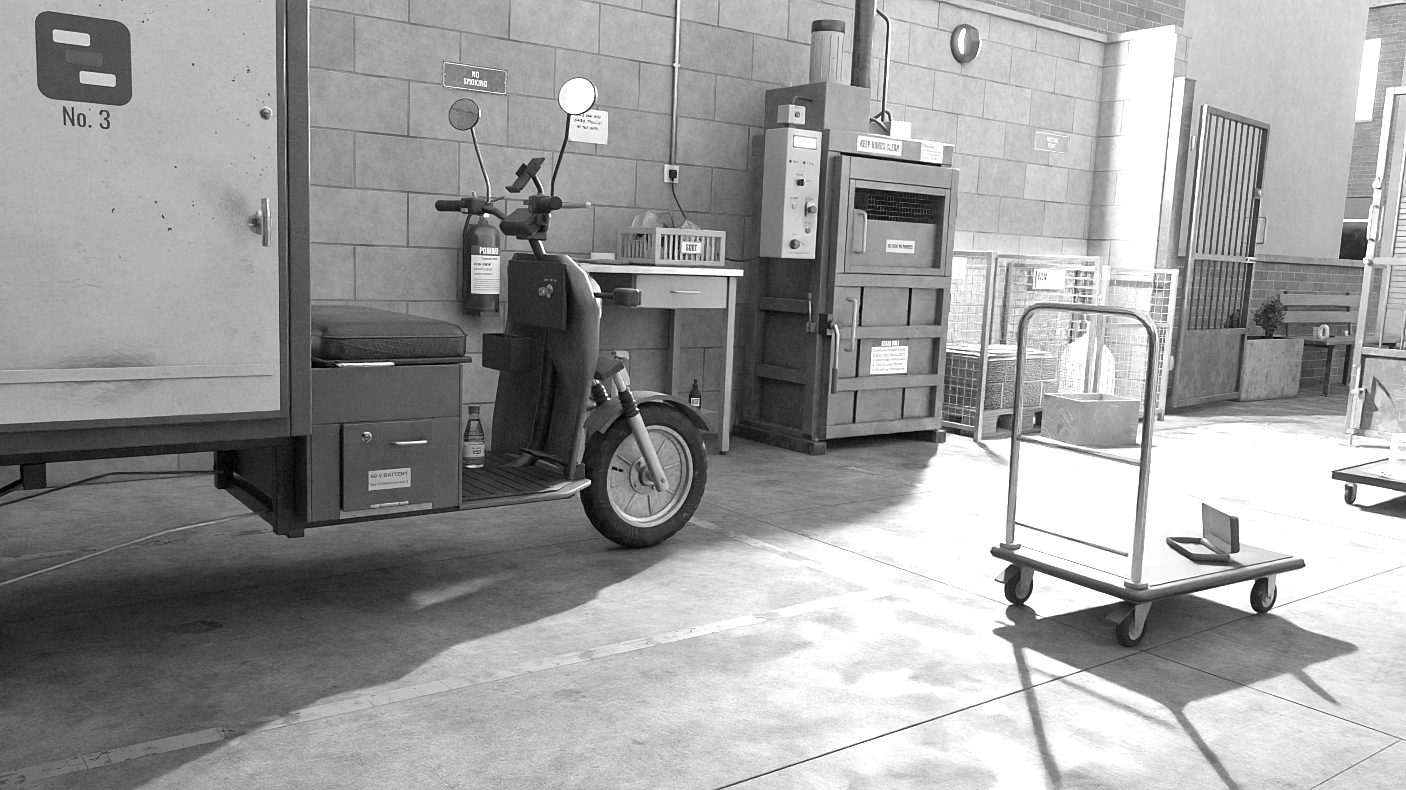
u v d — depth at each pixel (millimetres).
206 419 2143
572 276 2981
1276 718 2336
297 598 2841
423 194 4601
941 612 2949
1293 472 5300
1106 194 7285
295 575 3033
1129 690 2457
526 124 4839
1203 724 2288
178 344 2096
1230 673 2588
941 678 2481
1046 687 2454
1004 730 2217
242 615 2697
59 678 2276
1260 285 8890
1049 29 6868
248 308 2163
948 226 5559
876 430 5444
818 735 2158
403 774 1929
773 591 3071
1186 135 6934
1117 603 3095
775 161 4996
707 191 5474
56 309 1968
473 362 4841
